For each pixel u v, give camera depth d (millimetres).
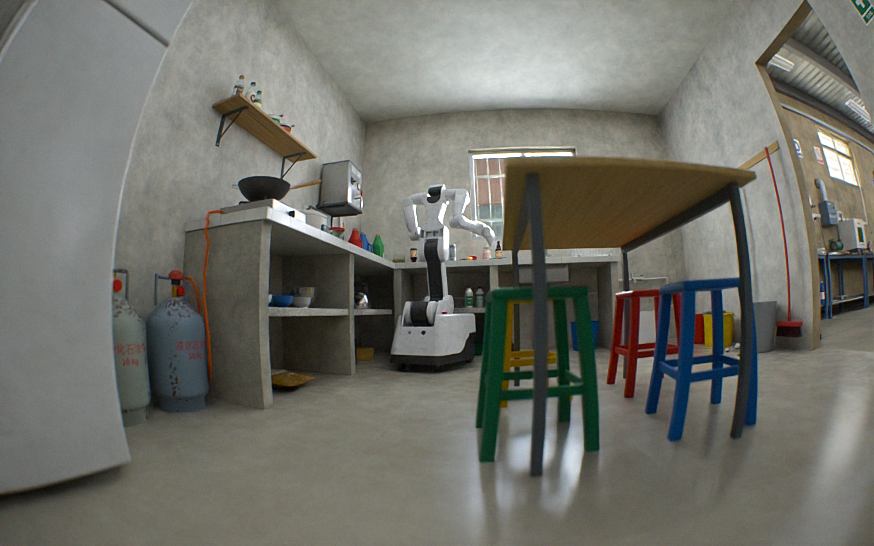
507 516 563
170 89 1165
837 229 2603
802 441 425
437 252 2683
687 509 425
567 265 2987
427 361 2272
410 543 482
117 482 419
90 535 210
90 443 377
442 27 2375
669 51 2210
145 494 431
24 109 198
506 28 2355
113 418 466
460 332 2474
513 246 1713
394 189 3832
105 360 478
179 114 1269
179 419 947
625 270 1734
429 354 2281
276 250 2053
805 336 1254
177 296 1153
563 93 3277
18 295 252
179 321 1063
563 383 1127
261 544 414
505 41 2529
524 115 3662
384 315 3721
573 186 879
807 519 183
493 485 707
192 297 1371
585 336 887
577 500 583
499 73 3022
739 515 326
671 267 3236
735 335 2185
